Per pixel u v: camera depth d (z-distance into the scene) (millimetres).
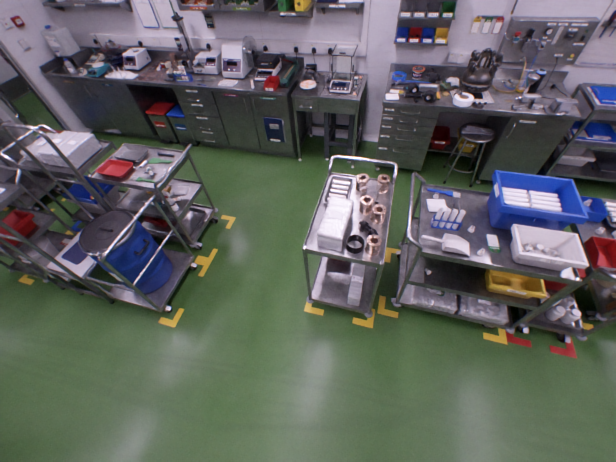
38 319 2482
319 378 2050
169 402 2019
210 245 2859
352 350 2154
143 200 2522
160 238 2777
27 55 3495
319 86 3006
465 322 2227
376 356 2116
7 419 2019
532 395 1903
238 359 2167
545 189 1704
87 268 2248
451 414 1868
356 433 1838
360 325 2266
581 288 2334
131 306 2500
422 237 1657
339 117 3675
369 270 2378
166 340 2294
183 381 2097
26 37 3455
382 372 2048
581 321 1996
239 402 1990
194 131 3690
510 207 1539
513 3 2422
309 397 1981
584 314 2205
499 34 2603
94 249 1913
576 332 1972
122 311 2476
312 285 2511
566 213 1488
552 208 1615
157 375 2135
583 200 1803
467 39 2695
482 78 2439
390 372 2044
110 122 4001
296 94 2931
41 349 2315
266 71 3077
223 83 3123
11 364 2257
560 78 2662
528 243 1611
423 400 1926
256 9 2705
